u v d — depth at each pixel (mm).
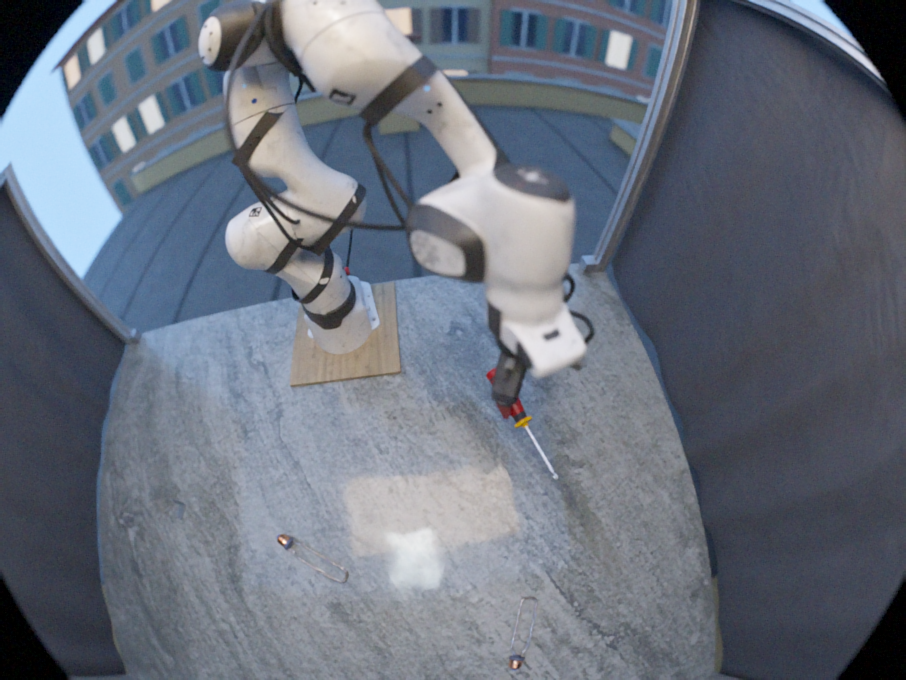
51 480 268
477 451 614
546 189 229
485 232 269
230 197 2721
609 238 758
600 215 2399
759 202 328
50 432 316
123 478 506
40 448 259
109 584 310
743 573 345
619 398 668
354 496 562
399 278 1973
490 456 609
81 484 397
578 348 313
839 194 146
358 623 426
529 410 658
